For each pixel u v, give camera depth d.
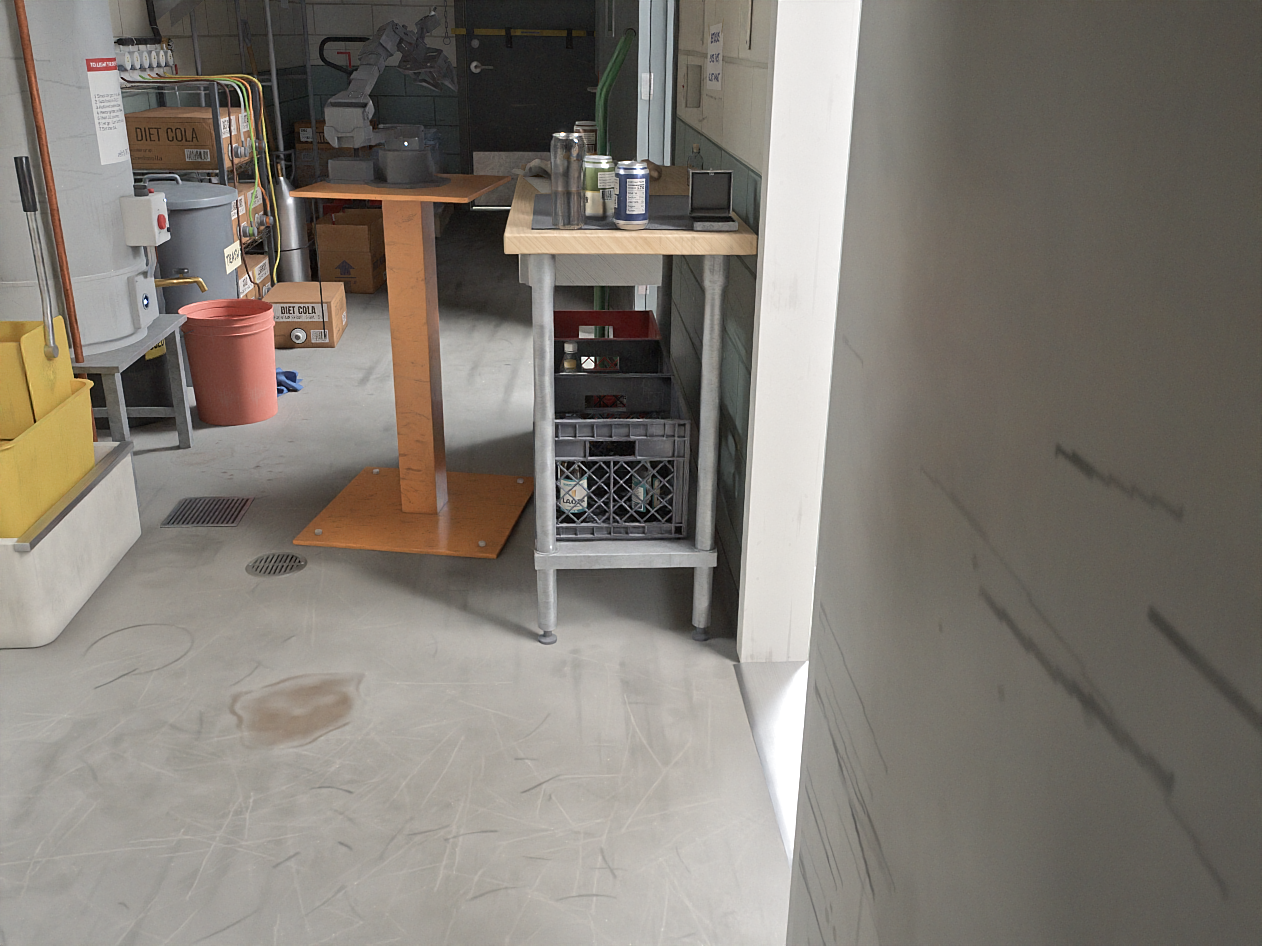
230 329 3.648
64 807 1.928
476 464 3.477
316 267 6.273
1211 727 0.370
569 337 3.282
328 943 1.651
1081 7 0.460
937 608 0.646
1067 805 0.478
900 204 0.713
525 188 2.704
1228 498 0.360
